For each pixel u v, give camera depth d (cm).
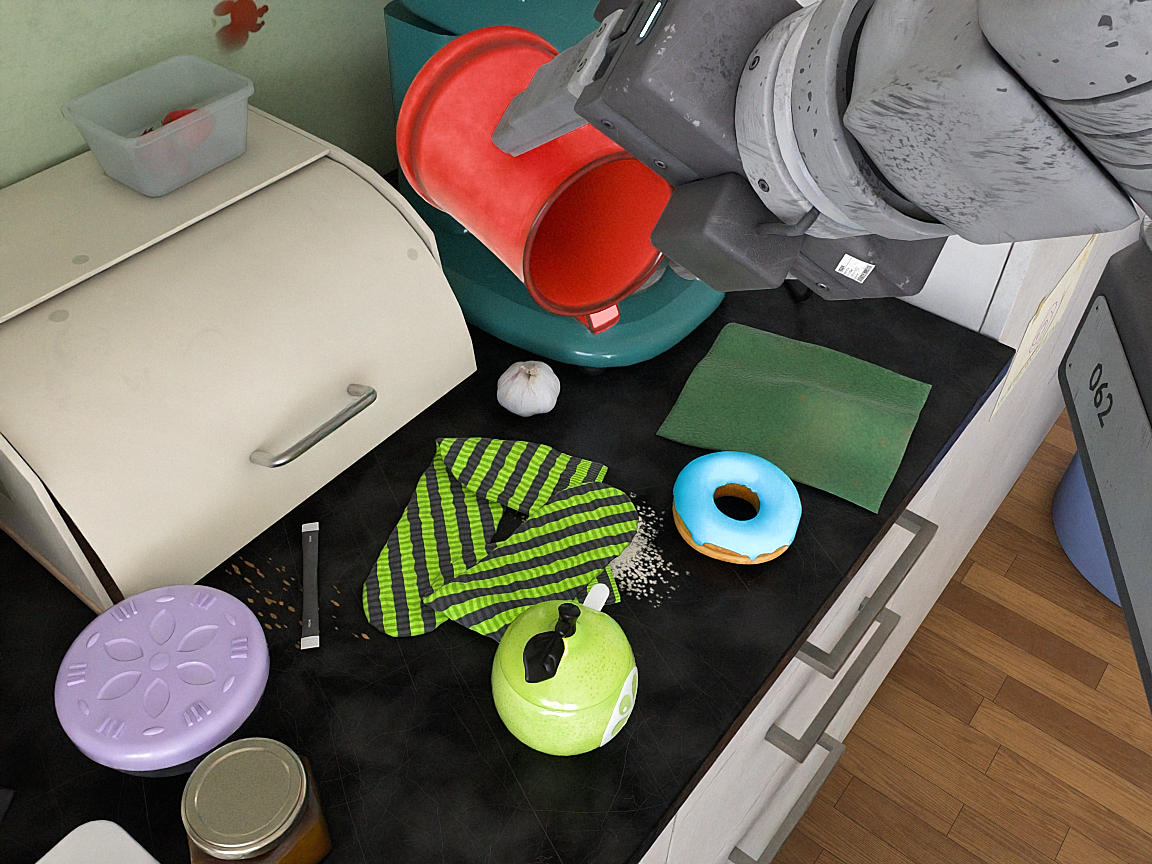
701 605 72.5
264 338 72.4
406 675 68.0
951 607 183.0
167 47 84.5
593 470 80.8
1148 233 53.2
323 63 98.1
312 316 74.7
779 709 90.5
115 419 65.8
